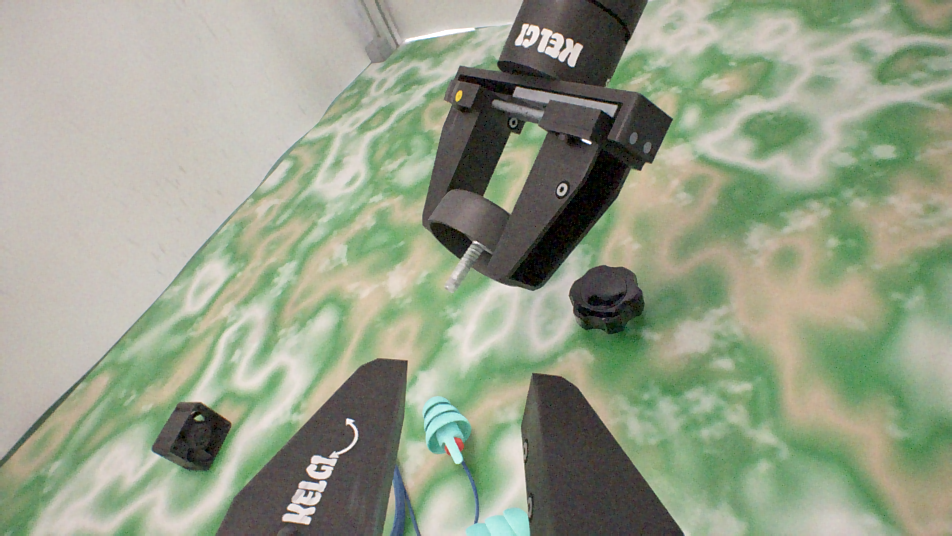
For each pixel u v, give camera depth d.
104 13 0.533
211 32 0.634
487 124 0.295
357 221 0.558
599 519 0.130
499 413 0.348
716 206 0.399
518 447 0.328
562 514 0.130
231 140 0.662
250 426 0.419
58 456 0.477
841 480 0.258
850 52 0.461
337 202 0.599
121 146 0.560
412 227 0.517
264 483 0.127
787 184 0.389
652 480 0.288
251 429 0.416
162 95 0.586
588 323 0.347
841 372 0.290
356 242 0.534
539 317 0.389
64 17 0.510
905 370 0.280
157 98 0.583
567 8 0.237
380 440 0.143
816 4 0.525
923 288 0.305
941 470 0.247
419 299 0.447
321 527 0.119
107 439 0.469
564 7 0.237
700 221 0.395
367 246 0.523
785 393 0.293
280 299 0.516
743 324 0.329
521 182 0.503
